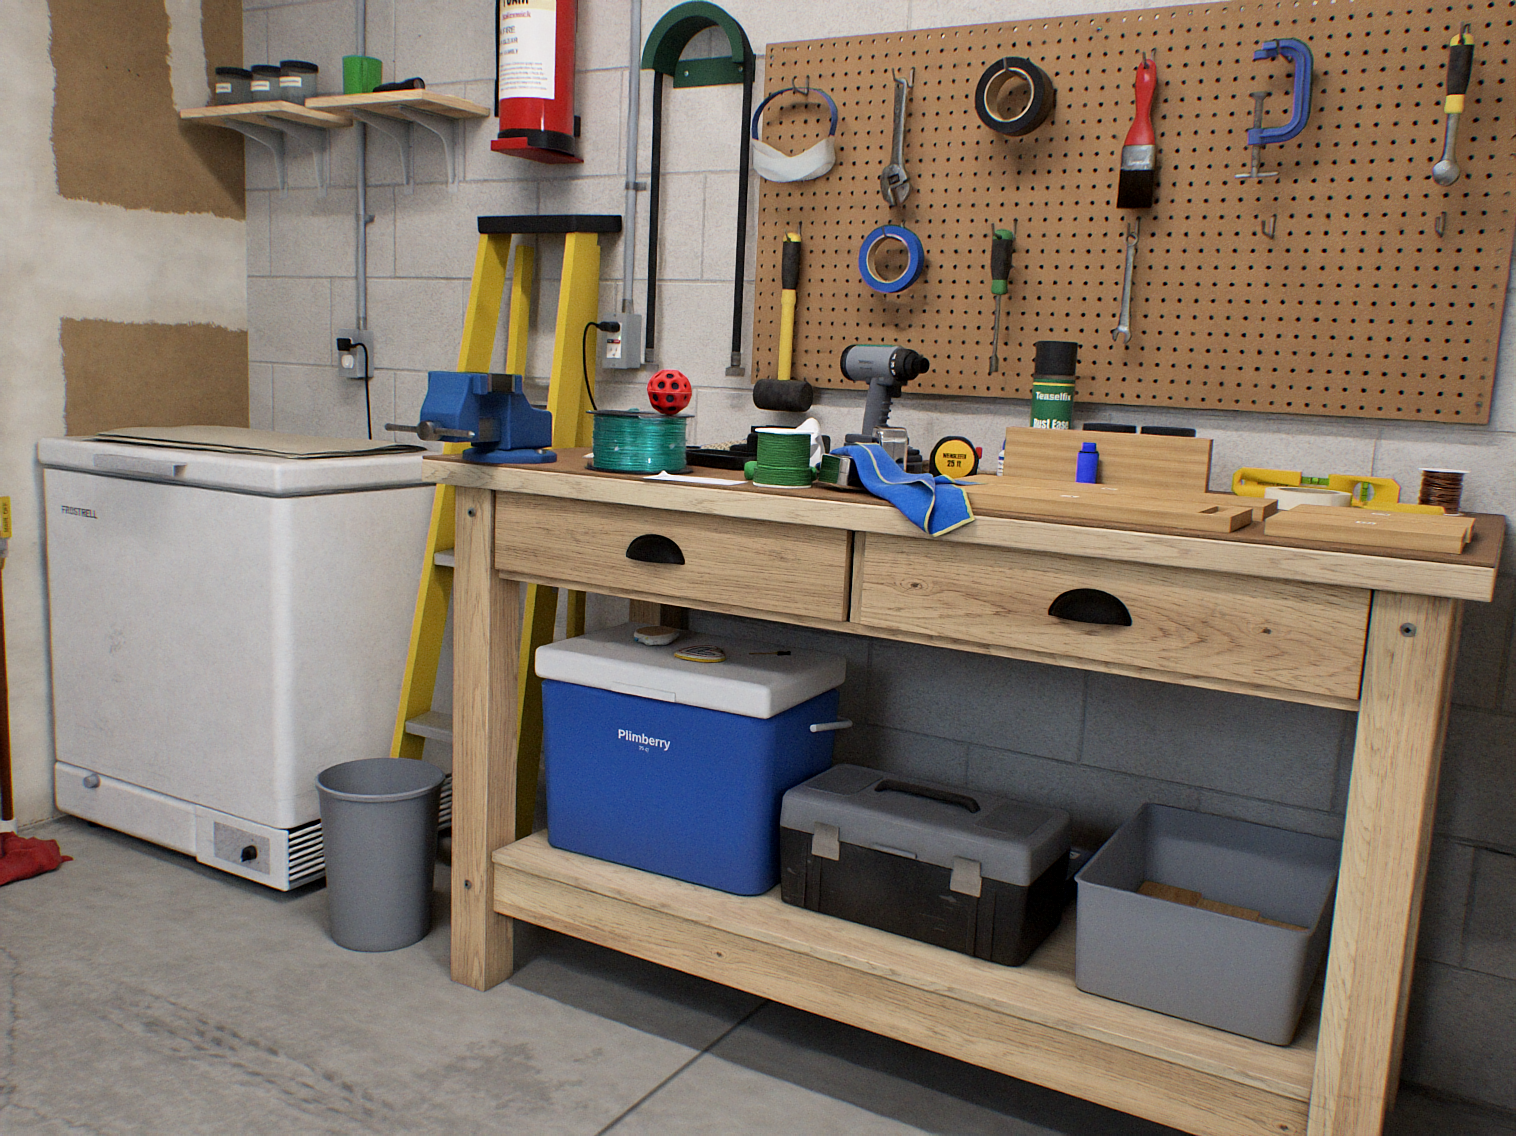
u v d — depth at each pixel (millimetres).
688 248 2561
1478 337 1885
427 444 2968
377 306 2995
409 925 2380
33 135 2715
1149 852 2102
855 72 2316
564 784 2193
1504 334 1889
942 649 2390
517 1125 1853
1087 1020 1715
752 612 1897
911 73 2258
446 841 2907
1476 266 1879
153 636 2641
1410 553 1408
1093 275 2149
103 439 2700
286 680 2476
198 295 3093
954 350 2285
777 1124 1884
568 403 2531
